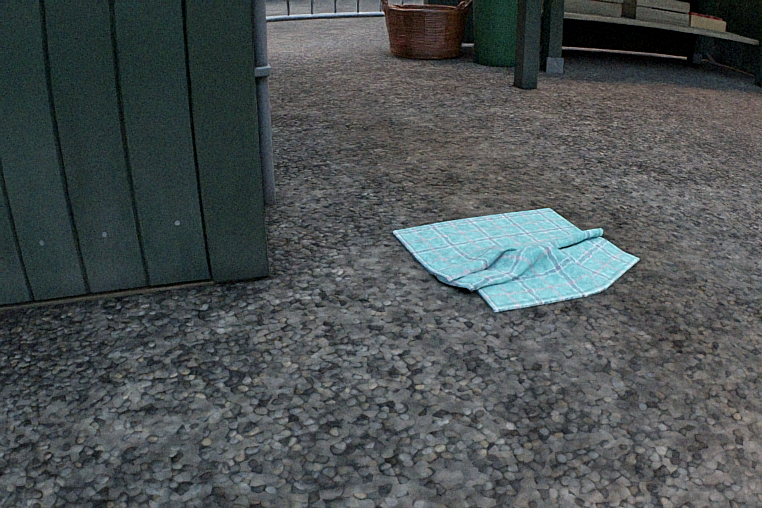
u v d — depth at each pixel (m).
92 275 0.802
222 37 0.699
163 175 0.767
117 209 0.770
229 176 0.788
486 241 0.983
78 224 0.762
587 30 3.320
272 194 1.124
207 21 0.684
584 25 3.300
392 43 2.805
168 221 0.798
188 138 0.754
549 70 2.529
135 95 0.706
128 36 0.668
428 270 0.899
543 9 2.637
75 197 0.744
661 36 3.459
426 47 2.692
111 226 0.778
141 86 0.704
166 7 0.666
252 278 0.868
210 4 0.675
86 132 0.709
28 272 0.769
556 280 0.869
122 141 0.731
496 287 0.851
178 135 0.748
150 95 0.712
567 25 3.274
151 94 0.712
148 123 0.729
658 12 2.709
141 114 0.720
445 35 2.664
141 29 0.669
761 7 3.047
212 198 0.795
